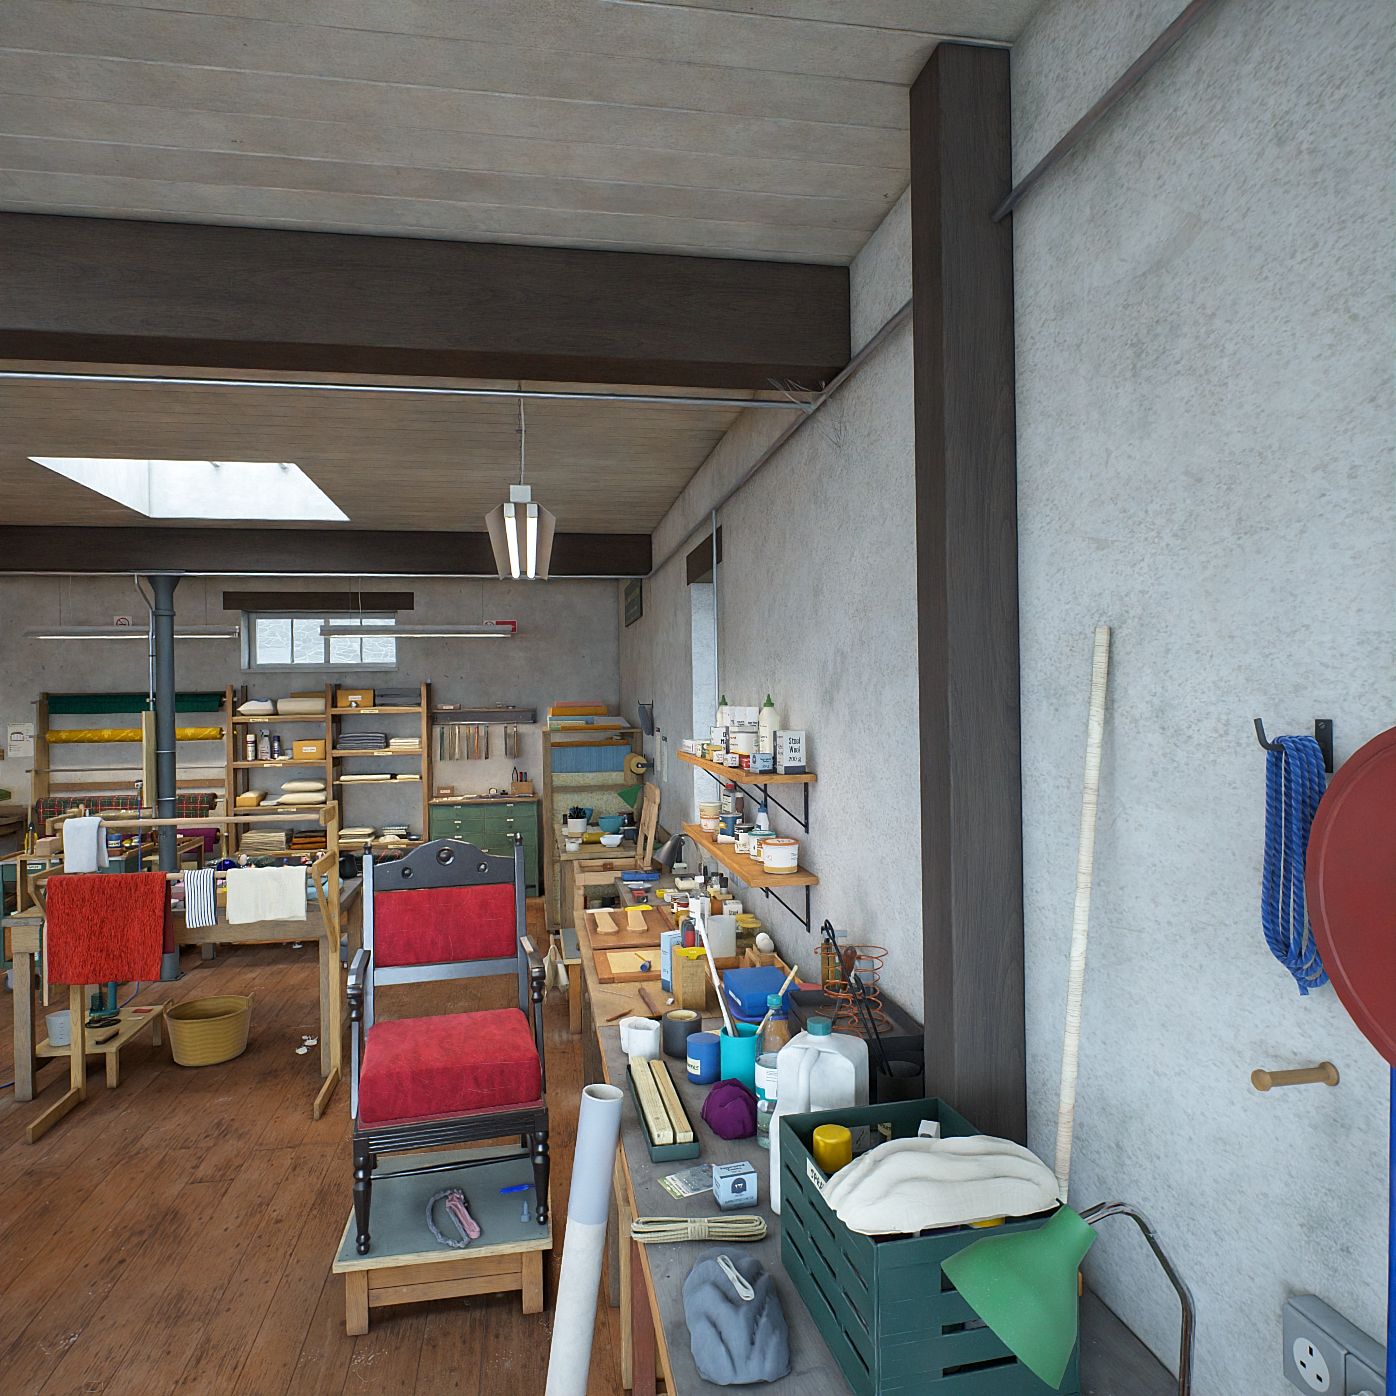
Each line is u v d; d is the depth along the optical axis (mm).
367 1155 2738
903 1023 2247
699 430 4190
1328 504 1063
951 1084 1724
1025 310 1698
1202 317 1256
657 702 6641
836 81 1822
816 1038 1822
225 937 4556
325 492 5307
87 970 4036
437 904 3348
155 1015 5015
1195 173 1265
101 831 4268
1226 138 1208
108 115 1891
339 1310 2858
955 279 1714
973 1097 1715
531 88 1828
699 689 5208
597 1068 3547
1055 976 1634
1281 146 1121
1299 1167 1118
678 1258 1638
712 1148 2035
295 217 2299
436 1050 2893
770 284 2562
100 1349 2702
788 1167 1621
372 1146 2742
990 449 1724
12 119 1899
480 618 9162
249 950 7055
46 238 2259
